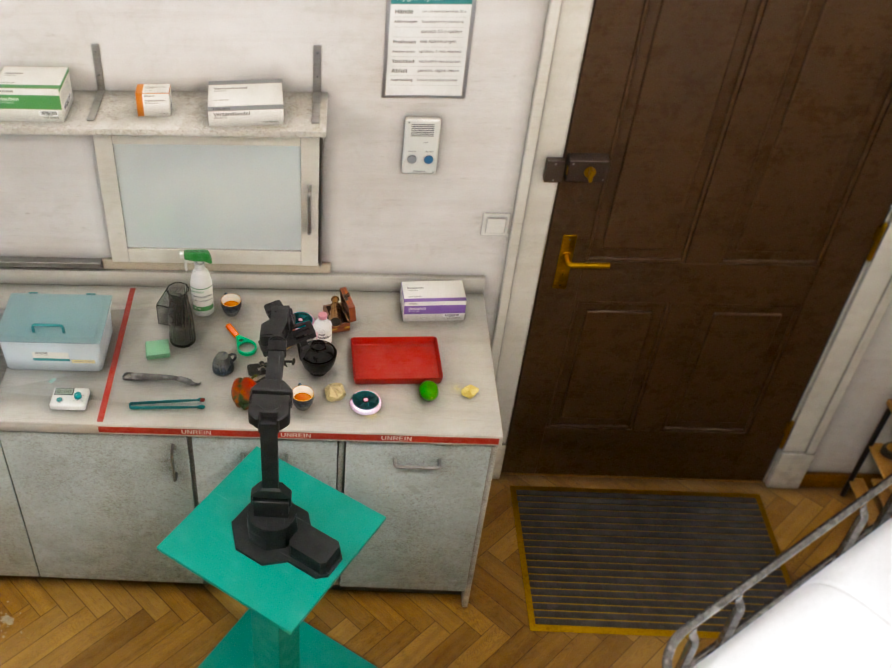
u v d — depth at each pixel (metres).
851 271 3.190
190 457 3.076
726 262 3.201
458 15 2.712
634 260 3.219
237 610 3.525
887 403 3.494
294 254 3.256
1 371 3.113
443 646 3.403
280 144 2.988
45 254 3.356
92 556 3.418
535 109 2.857
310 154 3.004
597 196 3.066
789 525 3.721
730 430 3.701
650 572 3.587
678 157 2.965
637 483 3.881
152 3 2.749
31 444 3.053
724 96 2.837
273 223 3.191
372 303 3.299
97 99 2.889
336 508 2.751
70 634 3.474
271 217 3.176
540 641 3.407
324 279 3.321
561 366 3.543
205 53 2.837
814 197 3.025
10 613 3.540
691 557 3.628
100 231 3.277
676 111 2.867
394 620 3.479
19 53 2.875
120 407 2.990
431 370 3.065
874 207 3.029
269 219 3.181
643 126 2.905
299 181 3.080
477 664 3.352
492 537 3.718
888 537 2.311
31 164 3.122
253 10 2.744
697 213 3.086
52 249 3.340
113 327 3.248
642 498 3.825
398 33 2.757
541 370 3.559
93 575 3.492
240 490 2.805
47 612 3.539
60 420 2.959
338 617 3.494
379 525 2.708
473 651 3.386
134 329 3.238
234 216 3.182
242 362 3.115
